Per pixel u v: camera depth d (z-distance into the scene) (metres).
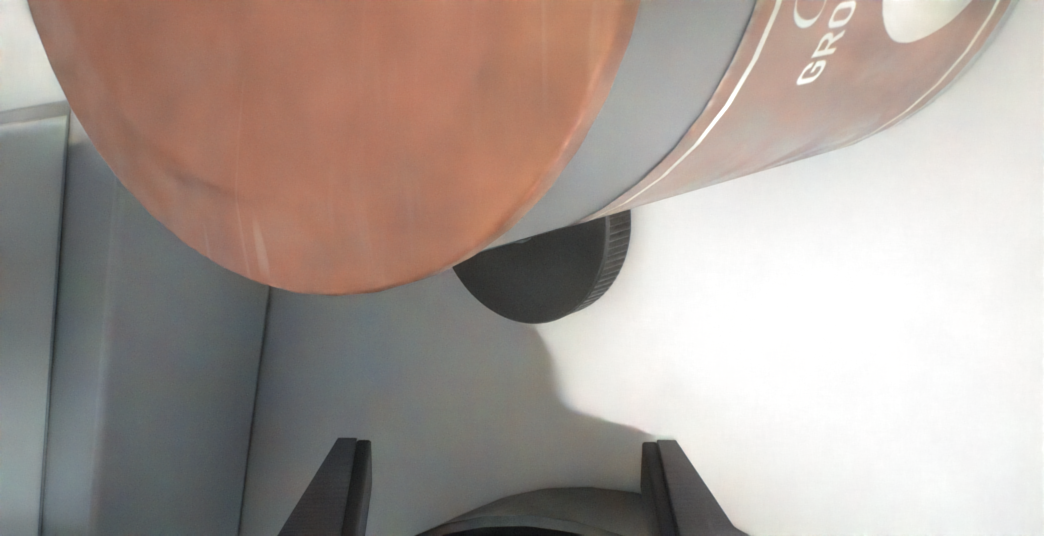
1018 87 0.285
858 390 0.319
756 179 0.323
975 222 0.296
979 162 0.293
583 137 0.202
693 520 0.214
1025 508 0.302
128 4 0.240
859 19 0.239
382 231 0.220
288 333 0.420
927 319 0.306
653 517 0.222
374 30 0.211
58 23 0.254
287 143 0.226
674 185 0.248
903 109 0.284
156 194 0.249
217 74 0.231
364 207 0.220
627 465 0.360
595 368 0.359
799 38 0.229
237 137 0.232
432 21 0.205
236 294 0.411
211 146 0.236
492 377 0.379
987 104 0.289
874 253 0.310
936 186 0.299
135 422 0.403
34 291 0.385
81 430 0.400
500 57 0.200
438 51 0.205
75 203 0.381
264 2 0.222
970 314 0.301
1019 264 0.292
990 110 0.289
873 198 0.308
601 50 0.193
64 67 0.257
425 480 0.401
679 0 0.201
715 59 0.216
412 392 0.397
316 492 0.223
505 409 0.379
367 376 0.405
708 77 0.218
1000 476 0.304
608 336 0.355
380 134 0.215
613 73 0.197
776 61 0.228
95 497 0.404
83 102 0.256
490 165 0.206
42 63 0.361
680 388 0.346
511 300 0.357
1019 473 0.301
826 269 0.318
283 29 0.221
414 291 0.389
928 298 0.305
